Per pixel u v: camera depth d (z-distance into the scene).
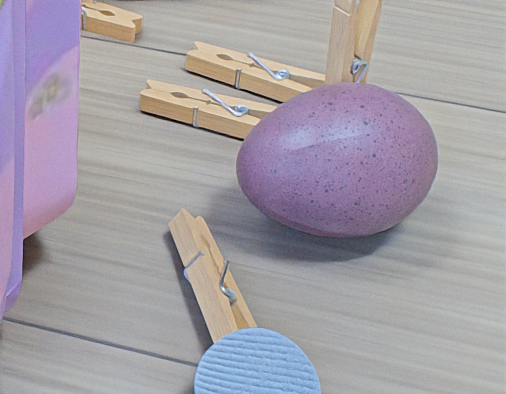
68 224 0.445
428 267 0.427
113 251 0.434
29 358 0.395
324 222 0.409
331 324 0.406
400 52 0.530
